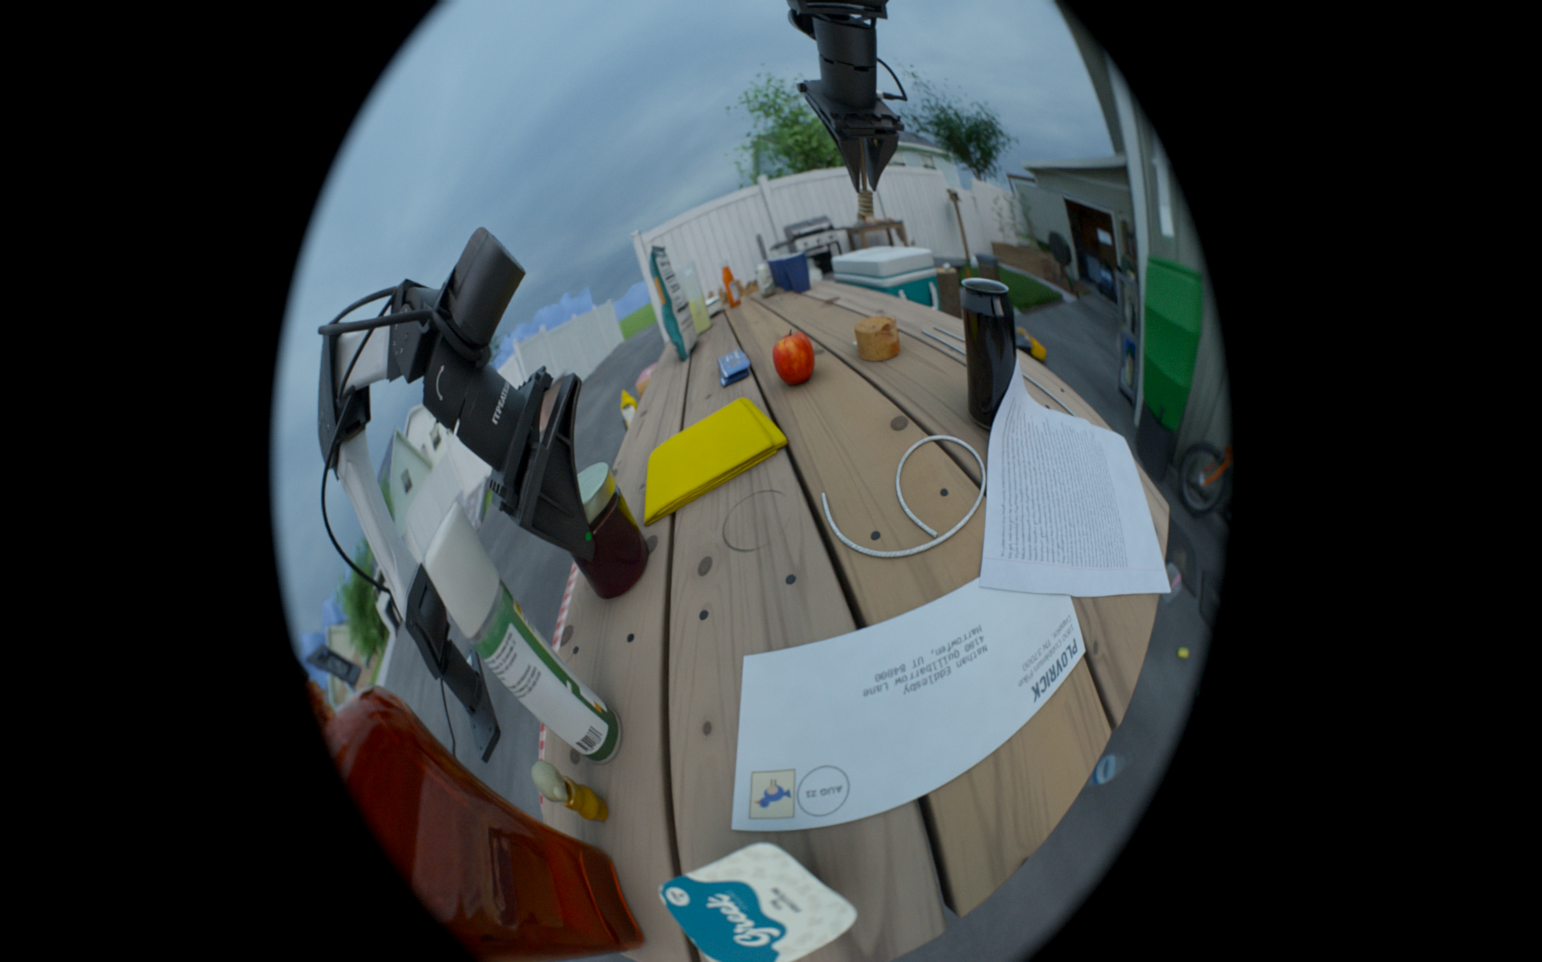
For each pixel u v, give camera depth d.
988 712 0.092
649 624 0.238
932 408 0.310
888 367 0.417
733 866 0.058
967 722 0.097
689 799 0.122
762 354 0.653
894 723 0.122
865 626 0.182
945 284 2.334
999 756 0.065
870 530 0.231
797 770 0.123
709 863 0.084
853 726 0.132
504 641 0.102
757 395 0.499
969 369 0.242
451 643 0.168
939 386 0.335
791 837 0.092
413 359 0.079
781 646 0.190
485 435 0.159
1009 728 0.073
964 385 0.316
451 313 0.105
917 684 0.132
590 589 0.295
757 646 0.196
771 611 0.213
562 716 0.123
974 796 0.058
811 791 0.111
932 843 0.058
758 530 0.279
